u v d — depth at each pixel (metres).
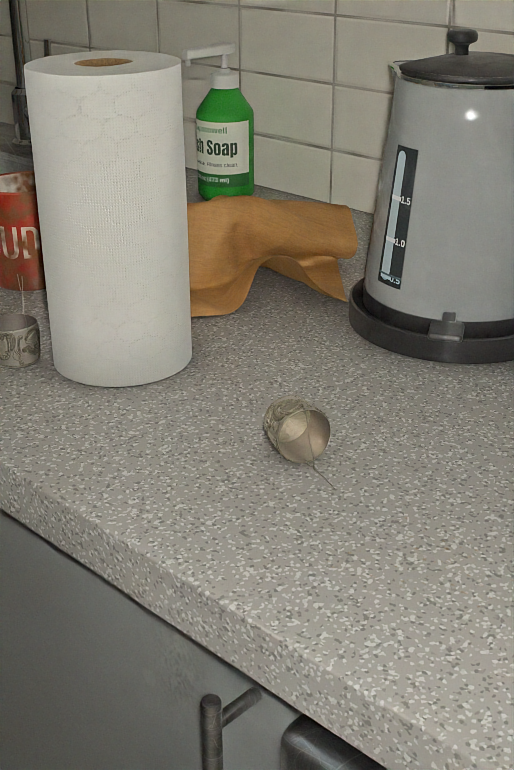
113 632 0.717
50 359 0.809
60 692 0.817
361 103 1.119
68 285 0.733
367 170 1.144
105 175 0.688
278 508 0.614
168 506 0.616
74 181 0.693
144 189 0.701
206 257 0.928
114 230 0.706
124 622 0.700
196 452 0.675
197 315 0.882
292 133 1.205
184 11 1.263
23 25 1.404
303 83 1.167
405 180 0.776
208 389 0.759
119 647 0.718
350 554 0.571
